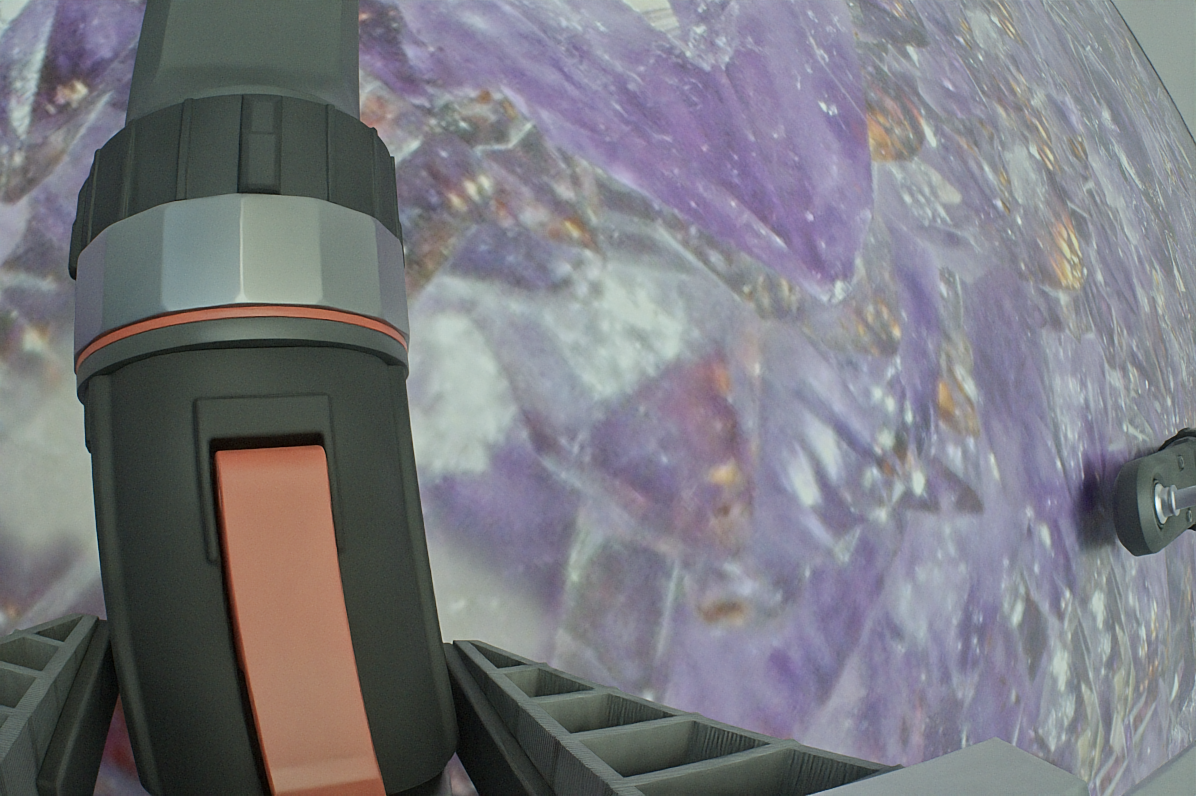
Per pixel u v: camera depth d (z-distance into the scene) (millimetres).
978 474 169
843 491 143
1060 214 244
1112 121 342
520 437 111
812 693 127
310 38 80
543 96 130
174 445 56
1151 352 271
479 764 65
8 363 76
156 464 56
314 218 64
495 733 63
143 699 54
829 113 174
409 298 108
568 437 115
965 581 157
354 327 66
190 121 61
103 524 56
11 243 79
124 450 57
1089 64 355
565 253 123
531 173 124
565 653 106
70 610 74
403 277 77
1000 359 188
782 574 130
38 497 75
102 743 55
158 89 67
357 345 66
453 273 112
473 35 125
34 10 84
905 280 172
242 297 59
